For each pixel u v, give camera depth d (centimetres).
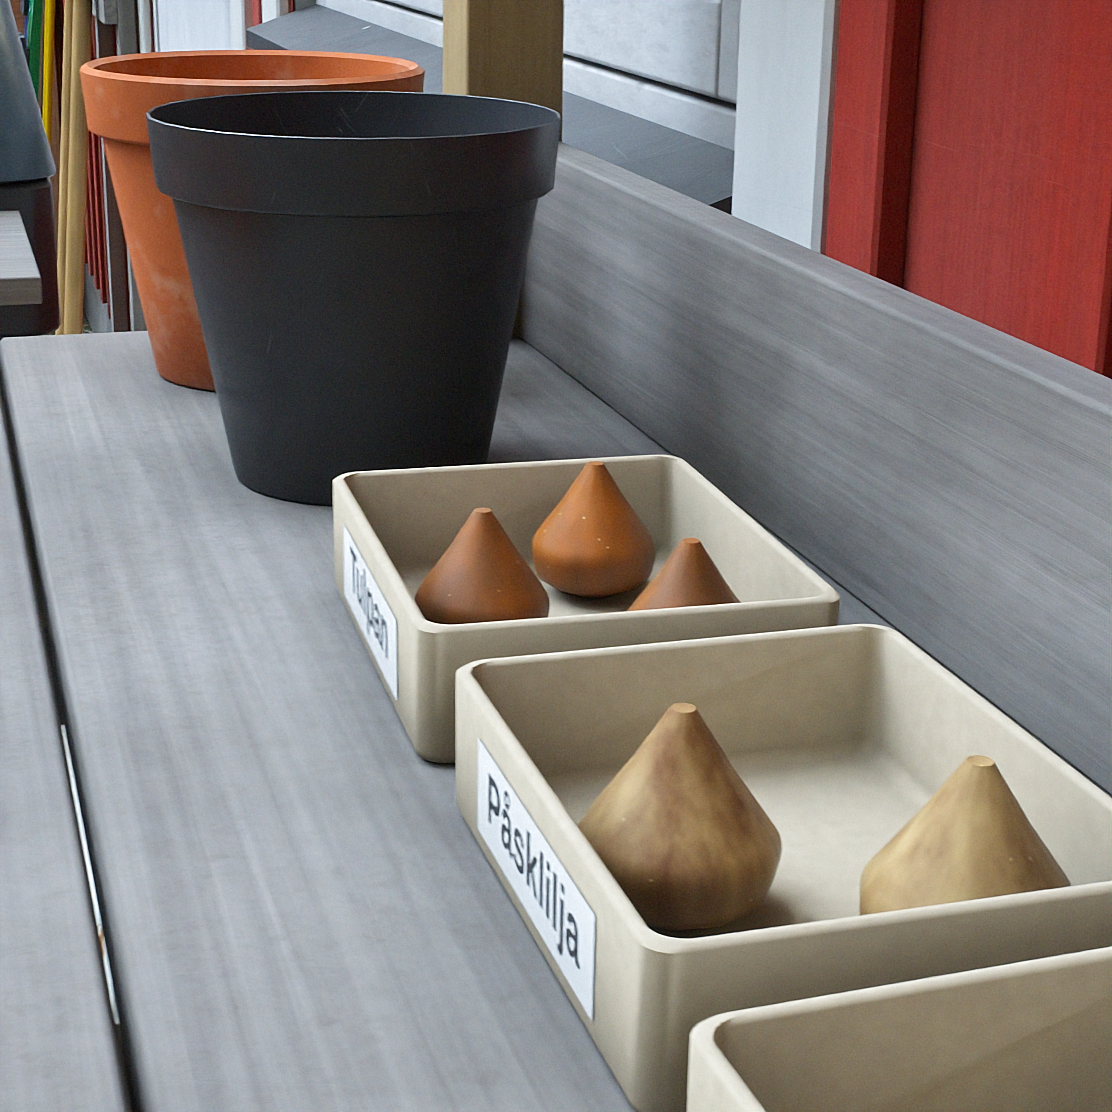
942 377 60.4
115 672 60.4
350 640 63.2
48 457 82.1
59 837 50.2
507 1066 40.9
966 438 59.3
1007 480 57.1
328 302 72.3
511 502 68.1
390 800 52.5
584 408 90.9
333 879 48.3
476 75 99.6
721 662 52.8
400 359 73.7
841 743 54.6
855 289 66.3
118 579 68.3
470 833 50.7
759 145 87.6
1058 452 54.4
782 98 84.9
